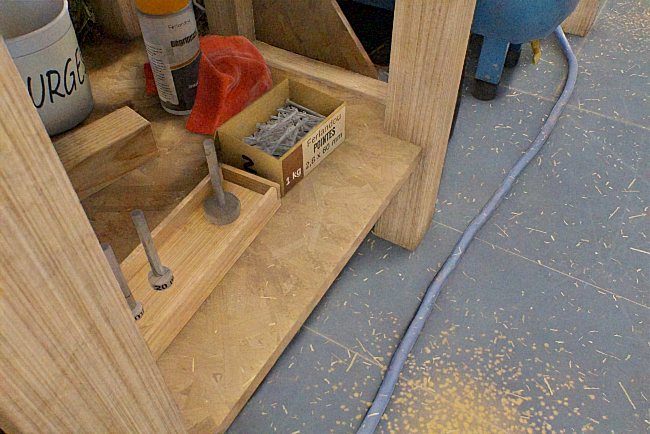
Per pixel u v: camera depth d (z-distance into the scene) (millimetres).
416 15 521
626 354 643
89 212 557
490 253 744
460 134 913
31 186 175
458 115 947
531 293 701
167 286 475
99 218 551
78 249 203
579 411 598
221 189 513
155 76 636
